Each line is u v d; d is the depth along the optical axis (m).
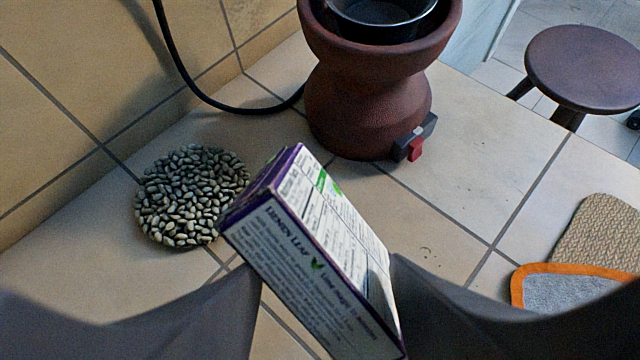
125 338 0.053
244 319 0.118
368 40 0.227
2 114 0.221
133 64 0.268
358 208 0.291
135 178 0.308
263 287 0.262
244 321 0.118
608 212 0.280
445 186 0.299
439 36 0.210
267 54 0.378
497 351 0.061
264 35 0.357
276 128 0.331
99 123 0.275
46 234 0.285
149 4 0.251
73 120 0.258
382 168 0.309
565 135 0.322
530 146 0.317
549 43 0.894
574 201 0.291
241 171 0.295
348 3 0.254
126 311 0.256
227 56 0.336
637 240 0.269
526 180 0.301
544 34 0.907
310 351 0.241
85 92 0.253
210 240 0.270
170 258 0.274
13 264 0.274
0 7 0.190
